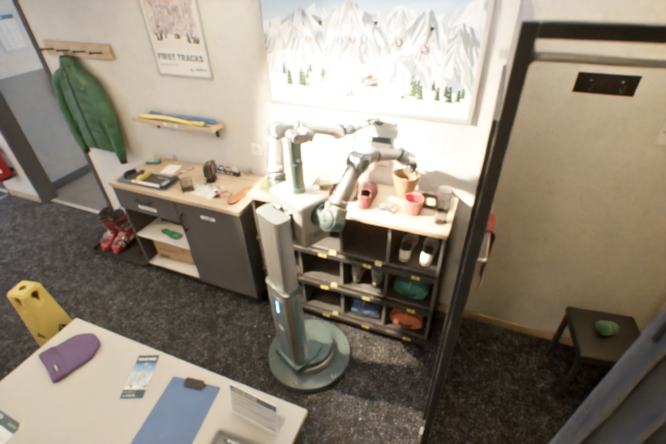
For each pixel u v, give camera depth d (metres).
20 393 1.577
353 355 2.536
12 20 3.672
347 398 2.295
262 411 1.404
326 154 2.412
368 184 2.267
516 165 2.004
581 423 1.395
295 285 1.954
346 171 1.670
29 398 1.558
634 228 1.963
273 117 2.400
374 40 1.897
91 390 1.581
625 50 1.564
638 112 1.669
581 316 2.184
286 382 2.339
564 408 2.211
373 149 1.730
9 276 3.230
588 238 2.086
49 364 1.658
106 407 1.521
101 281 3.156
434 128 2.055
